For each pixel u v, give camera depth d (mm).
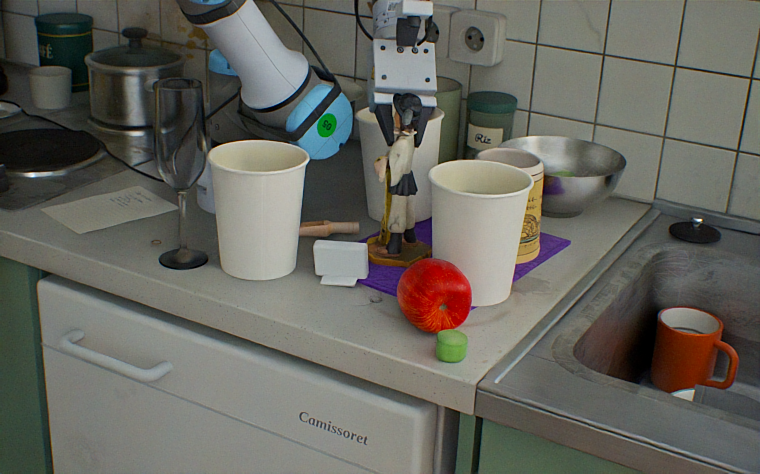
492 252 1135
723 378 1383
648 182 1490
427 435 1097
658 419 986
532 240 1275
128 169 1537
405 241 1287
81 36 1865
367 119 1402
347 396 1112
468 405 1033
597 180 1364
